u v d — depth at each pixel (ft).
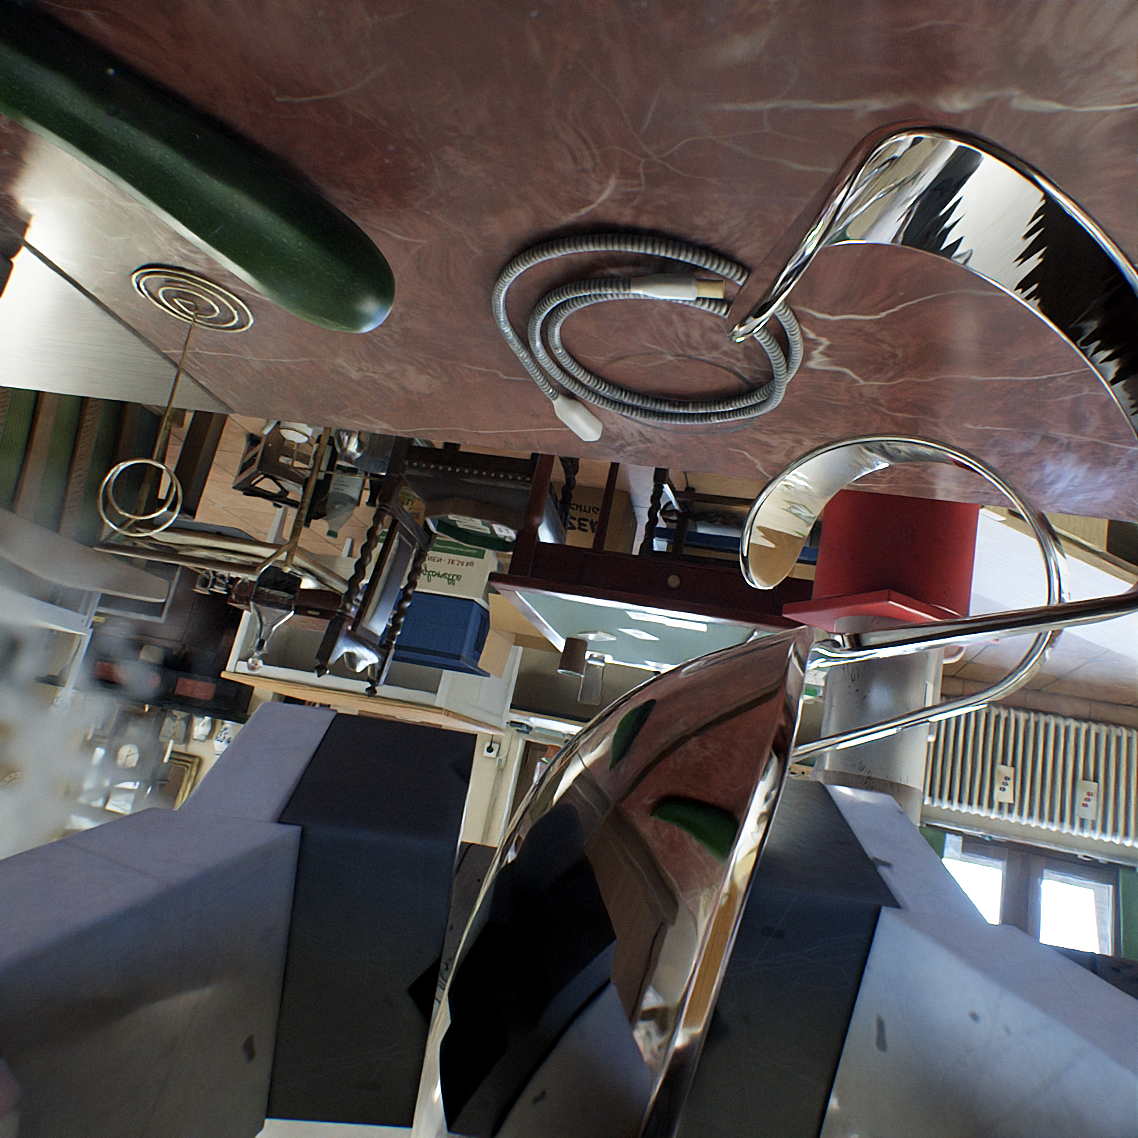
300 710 0.195
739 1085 0.170
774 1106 0.171
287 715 0.192
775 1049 0.168
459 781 0.178
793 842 0.178
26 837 0.436
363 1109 0.168
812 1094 0.171
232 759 0.170
